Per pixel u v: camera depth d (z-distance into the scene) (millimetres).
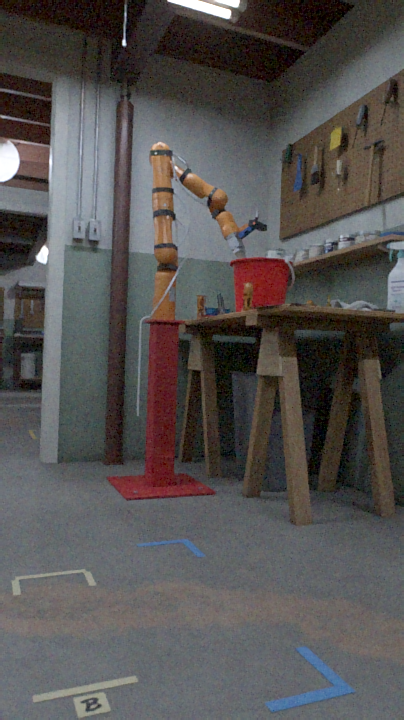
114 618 1128
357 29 2467
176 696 873
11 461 2751
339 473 2487
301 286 2835
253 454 2129
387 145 2223
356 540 1683
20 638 1036
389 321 2061
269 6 2738
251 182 3155
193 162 3017
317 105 2750
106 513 1886
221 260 3087
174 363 2275
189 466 2772
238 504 2063
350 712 847
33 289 8611
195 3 2200
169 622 1118
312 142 2741
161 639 1049
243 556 1512
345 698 882
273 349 1970
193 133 3016
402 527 1836
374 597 1272
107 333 2844
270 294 2184
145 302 2920
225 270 3097
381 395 2242
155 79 2930
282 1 2766
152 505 2009
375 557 1538
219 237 3081
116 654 991
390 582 1363
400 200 2175
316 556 1531
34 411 5245
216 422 2590
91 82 2801
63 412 2762
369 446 2021
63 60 2735
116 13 2814
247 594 1265
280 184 3073
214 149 3065
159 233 2259
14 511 1874
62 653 988
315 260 2459
